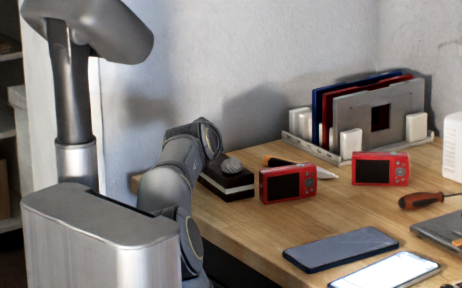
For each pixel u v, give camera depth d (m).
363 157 2.060
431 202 1.978
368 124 2.196
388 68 2.385
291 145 2.269
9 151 4.090
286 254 1.814
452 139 2.090
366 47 2.384
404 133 2.251
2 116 3.902
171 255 1.354
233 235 1.901
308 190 2.032
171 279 1.363
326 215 1.965
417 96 2.243
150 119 2.157
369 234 1.868
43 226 1.412
